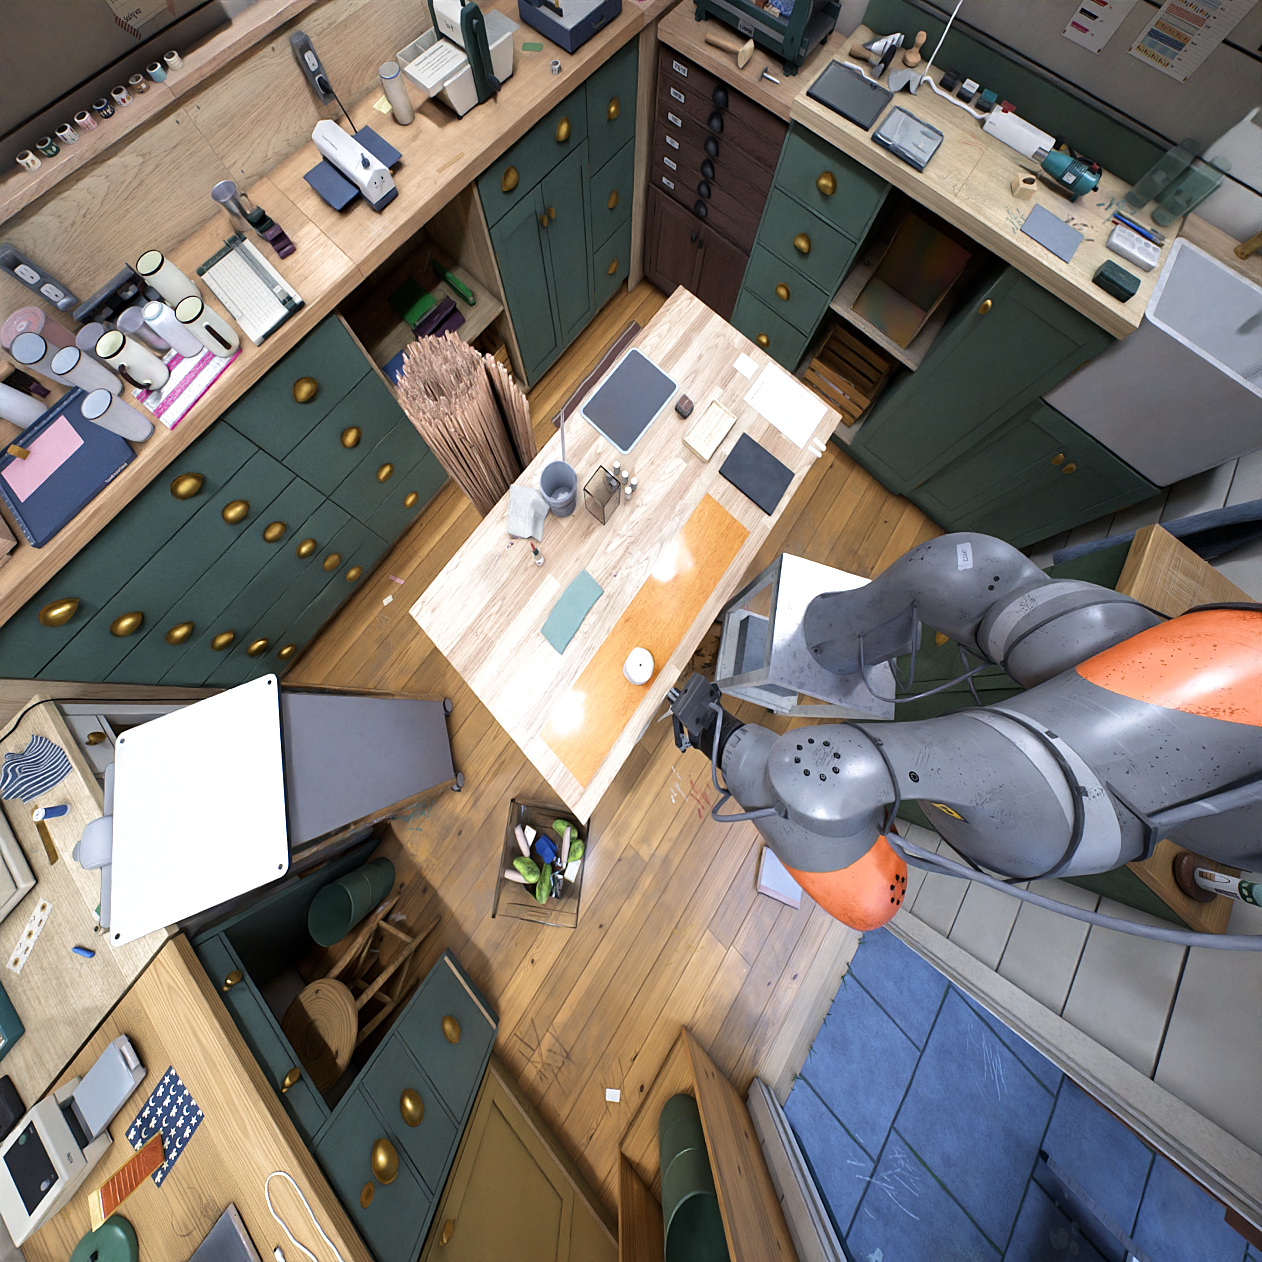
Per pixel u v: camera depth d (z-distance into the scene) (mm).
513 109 1107
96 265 898
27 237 805
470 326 1449
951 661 1193
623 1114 1296
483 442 854
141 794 706
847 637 814
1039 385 1152
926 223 1283
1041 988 823
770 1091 1287
